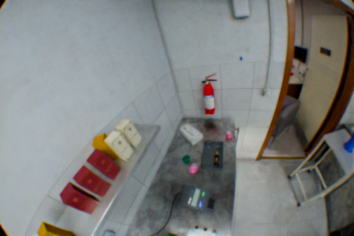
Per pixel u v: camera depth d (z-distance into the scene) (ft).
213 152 2.920
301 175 3.386
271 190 3.570
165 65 3.181
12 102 0.425
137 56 2.100
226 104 3.665
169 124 3.519
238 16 1.870
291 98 4.600
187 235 1.506
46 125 0.790
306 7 2.453
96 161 0.944
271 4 1.447
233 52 2.589
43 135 0.752
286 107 4.372
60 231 0.446
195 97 3.914
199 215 1.781
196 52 2.928
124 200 1.766
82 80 1.174
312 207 2.086
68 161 0.997
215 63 2.952
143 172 2.351
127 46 1.823
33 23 0.415
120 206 1.654
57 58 0.827
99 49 1.330
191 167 2.576
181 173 2.661
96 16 1.137
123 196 1.759
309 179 3.035
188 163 2.852
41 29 0.538
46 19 0.539
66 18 0.763
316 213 1.778
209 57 2.901
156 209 2.033
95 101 1.379
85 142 1.238
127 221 1.733
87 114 1.274
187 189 1.963
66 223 0.643
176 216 1.850
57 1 0.545
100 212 0.802
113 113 1.679
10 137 0.398
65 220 0.671
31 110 0.631
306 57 4.154
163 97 3.145
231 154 2.729
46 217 0.530
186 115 4.602
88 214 0.775
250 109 3.446
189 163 2.845
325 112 2.757
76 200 0.677
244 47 2.402
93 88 1.335
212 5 2.000
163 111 3.165
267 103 3.081
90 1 0.955
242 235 2.627
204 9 2.122
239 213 3.347
